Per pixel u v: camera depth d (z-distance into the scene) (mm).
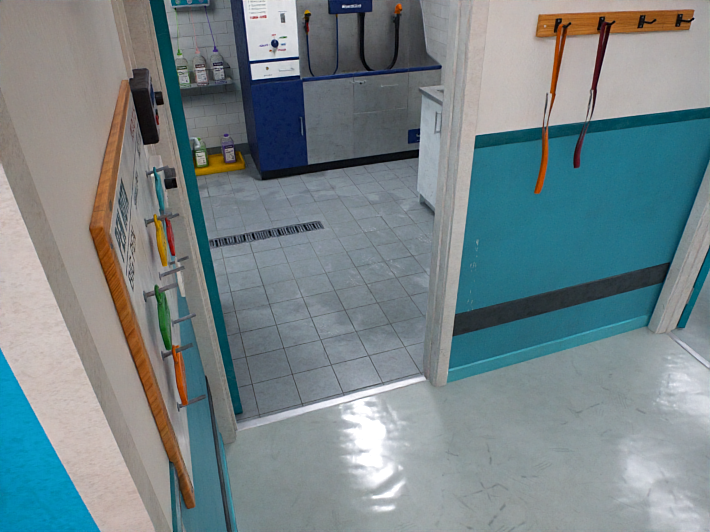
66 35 566
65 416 409
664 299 2640
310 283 3189
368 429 2257
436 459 2121
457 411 2332
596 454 2120
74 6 645
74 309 397
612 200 2203
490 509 1929
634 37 1807
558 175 2030
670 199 2325
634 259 2465
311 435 2234
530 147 1915
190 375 1341
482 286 2218
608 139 2017
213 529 1103
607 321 2660
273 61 3973
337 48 4708
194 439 1113
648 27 1783
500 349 2487
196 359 1681
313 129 4367
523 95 1788
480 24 1587
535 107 1829
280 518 1913
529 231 2139
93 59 728
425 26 4581
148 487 531
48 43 476
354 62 4866
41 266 339
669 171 2227
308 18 4452
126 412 518
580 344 2677
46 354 374
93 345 432
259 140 4248
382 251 3489
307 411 2342
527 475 2047
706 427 2214
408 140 4707
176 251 1659
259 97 4066
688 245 2440
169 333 704
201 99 4612
